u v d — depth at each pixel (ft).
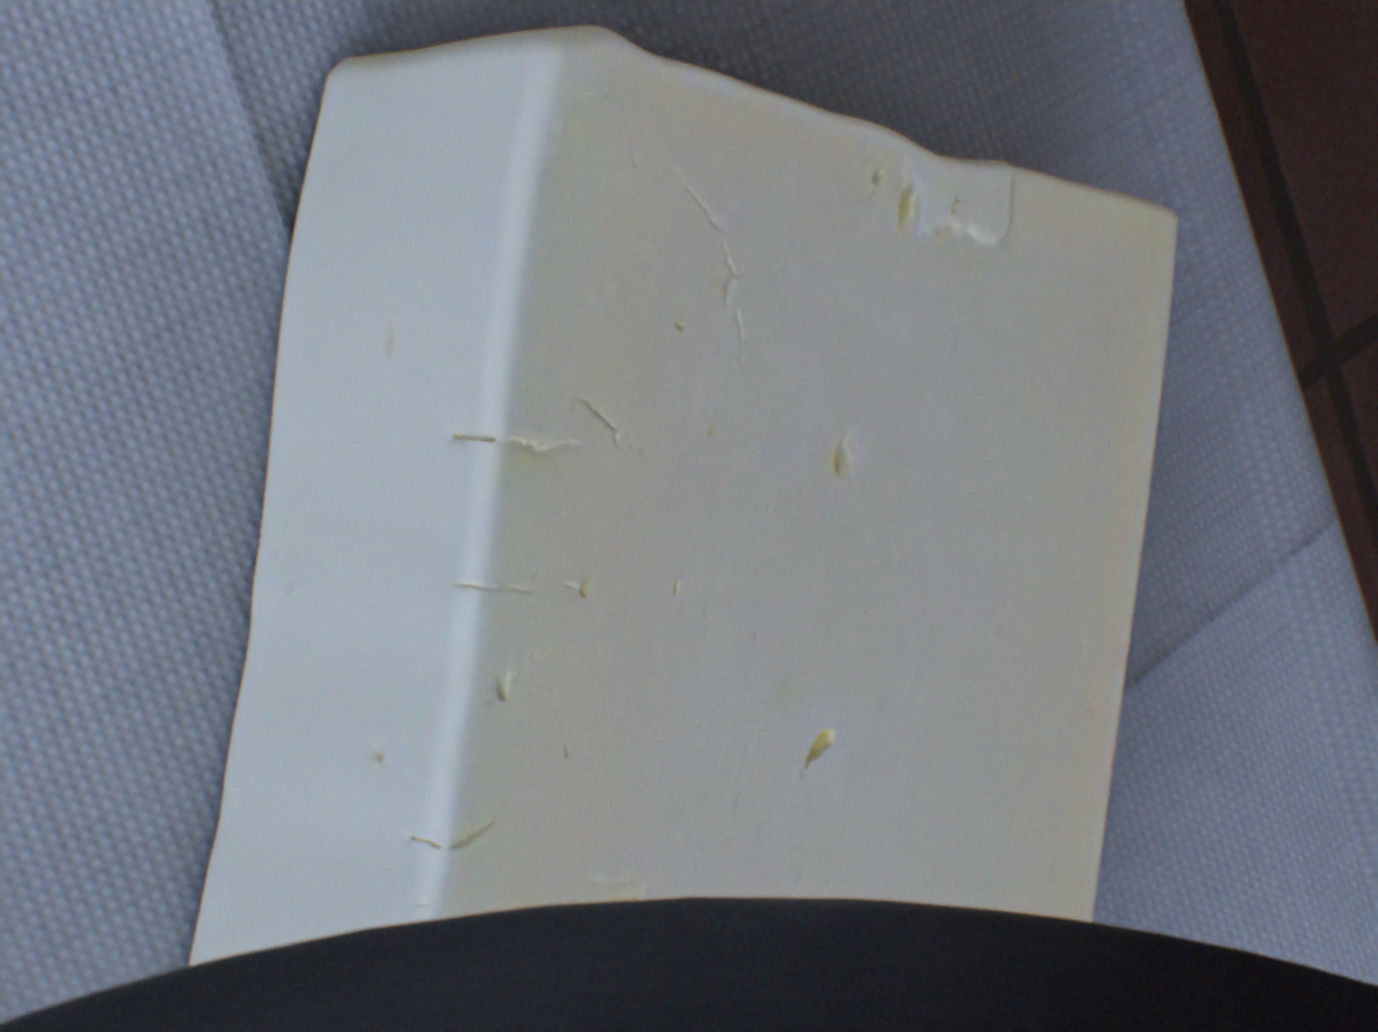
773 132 0.916
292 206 0.944
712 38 1.030
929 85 1.083
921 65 1.081
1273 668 1.188
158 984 0.196
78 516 0.908
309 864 0.898
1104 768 1.000
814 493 0.929
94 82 0.906
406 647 0.880
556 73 0.872
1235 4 4.772
